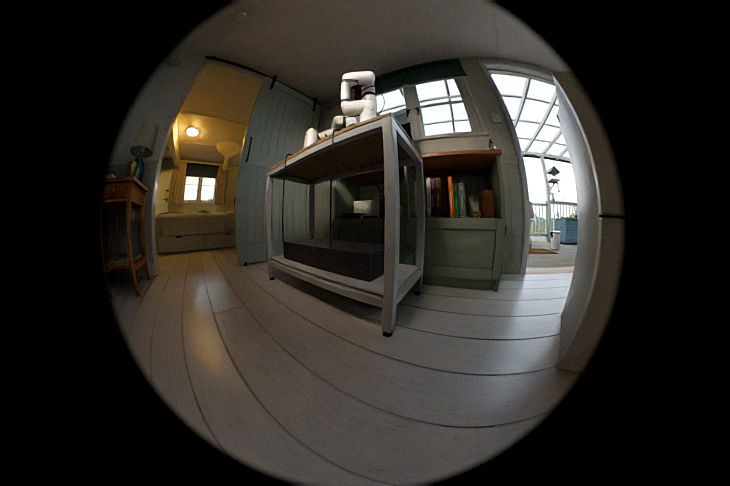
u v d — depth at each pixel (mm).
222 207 3311
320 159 728
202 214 1464
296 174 941
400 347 370
